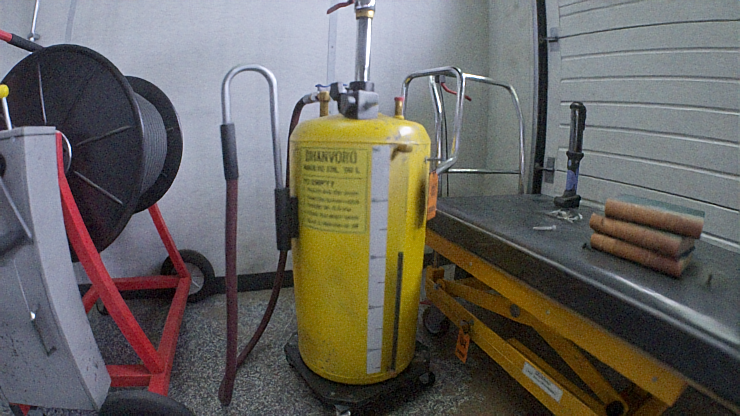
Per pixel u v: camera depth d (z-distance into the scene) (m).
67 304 0.449
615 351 0.420
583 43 1.063
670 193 0.820
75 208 0.522
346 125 0.617
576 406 0.509
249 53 1.216
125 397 0.442
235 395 0.796
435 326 1.125
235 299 0.638
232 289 0.631
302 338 0.787
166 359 0.699
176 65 1.105
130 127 0.574
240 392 0.812
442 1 1.489
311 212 0.666
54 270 0.419
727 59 0.541
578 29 1.068
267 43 1.234
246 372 0.903
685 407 0.596
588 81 1.081
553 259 0.553
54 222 0.436
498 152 1.708
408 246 0.703
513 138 1.593
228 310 0.635
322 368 0.751
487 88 1.712
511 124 1.594
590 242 0.565
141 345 0.612
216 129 1.239
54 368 0.409
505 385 0.875
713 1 0.519
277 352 1.024
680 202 0.782
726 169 0.615
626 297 0.397
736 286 0.339
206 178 1.266
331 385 0.747
